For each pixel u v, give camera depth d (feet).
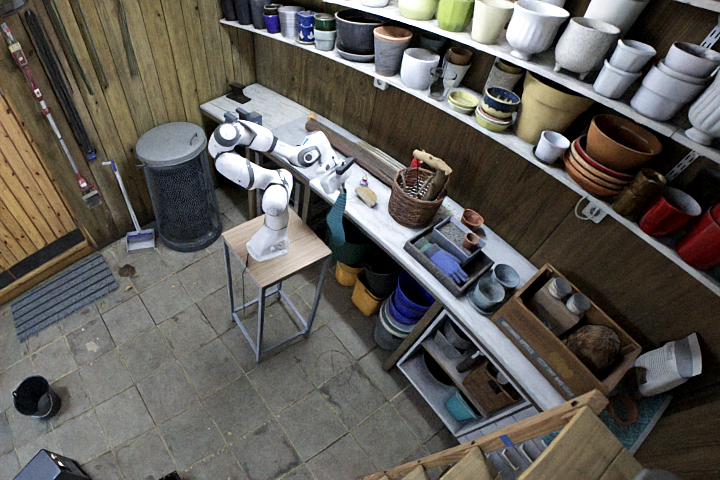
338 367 7.345
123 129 8.196
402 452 6.084
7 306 10.719
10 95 6.417
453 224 4.593
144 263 10.197
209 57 7.551
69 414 8.377
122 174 9.203
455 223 4.584
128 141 8.514
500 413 4.193
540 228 3.828
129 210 9.665
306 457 6.601
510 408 3.981
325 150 4.544
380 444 6.297
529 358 3.568
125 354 8.850
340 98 6.357
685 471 1.811
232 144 4.432
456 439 5.764
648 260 2.560
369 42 4.219
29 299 10.517
